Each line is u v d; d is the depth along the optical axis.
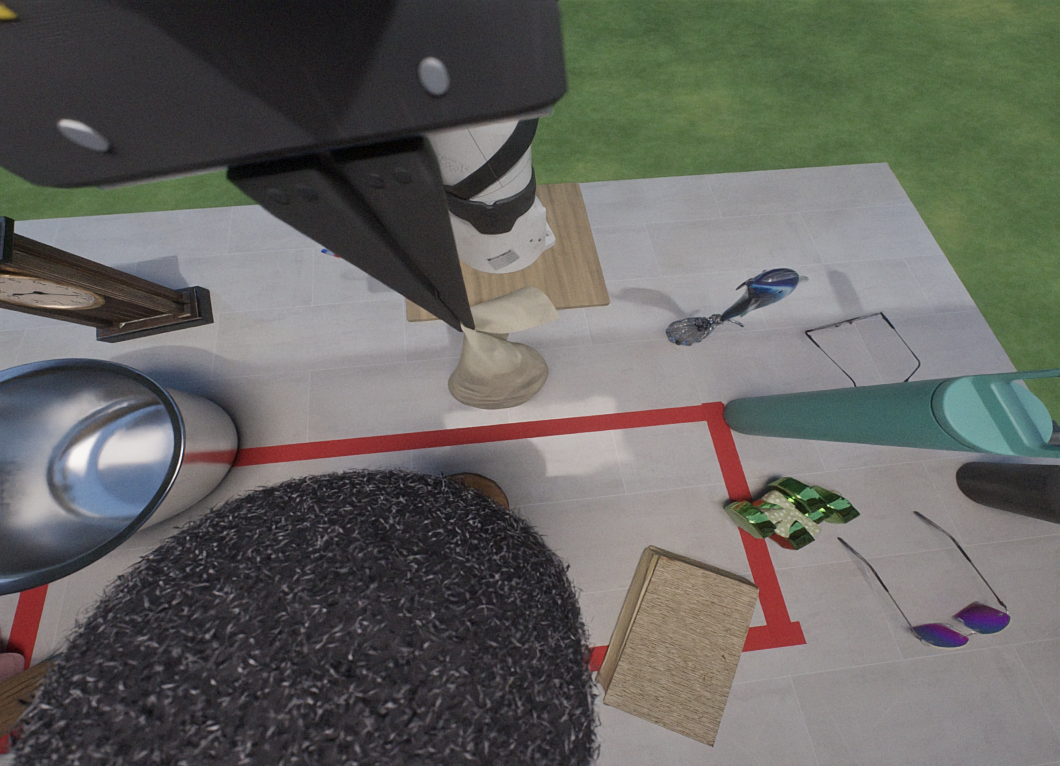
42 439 0.353
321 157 0.079
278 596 0.101
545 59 0.059
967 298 0.466
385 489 0.143
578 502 0.378
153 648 0.094
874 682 0.332
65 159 0.062
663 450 0.397
